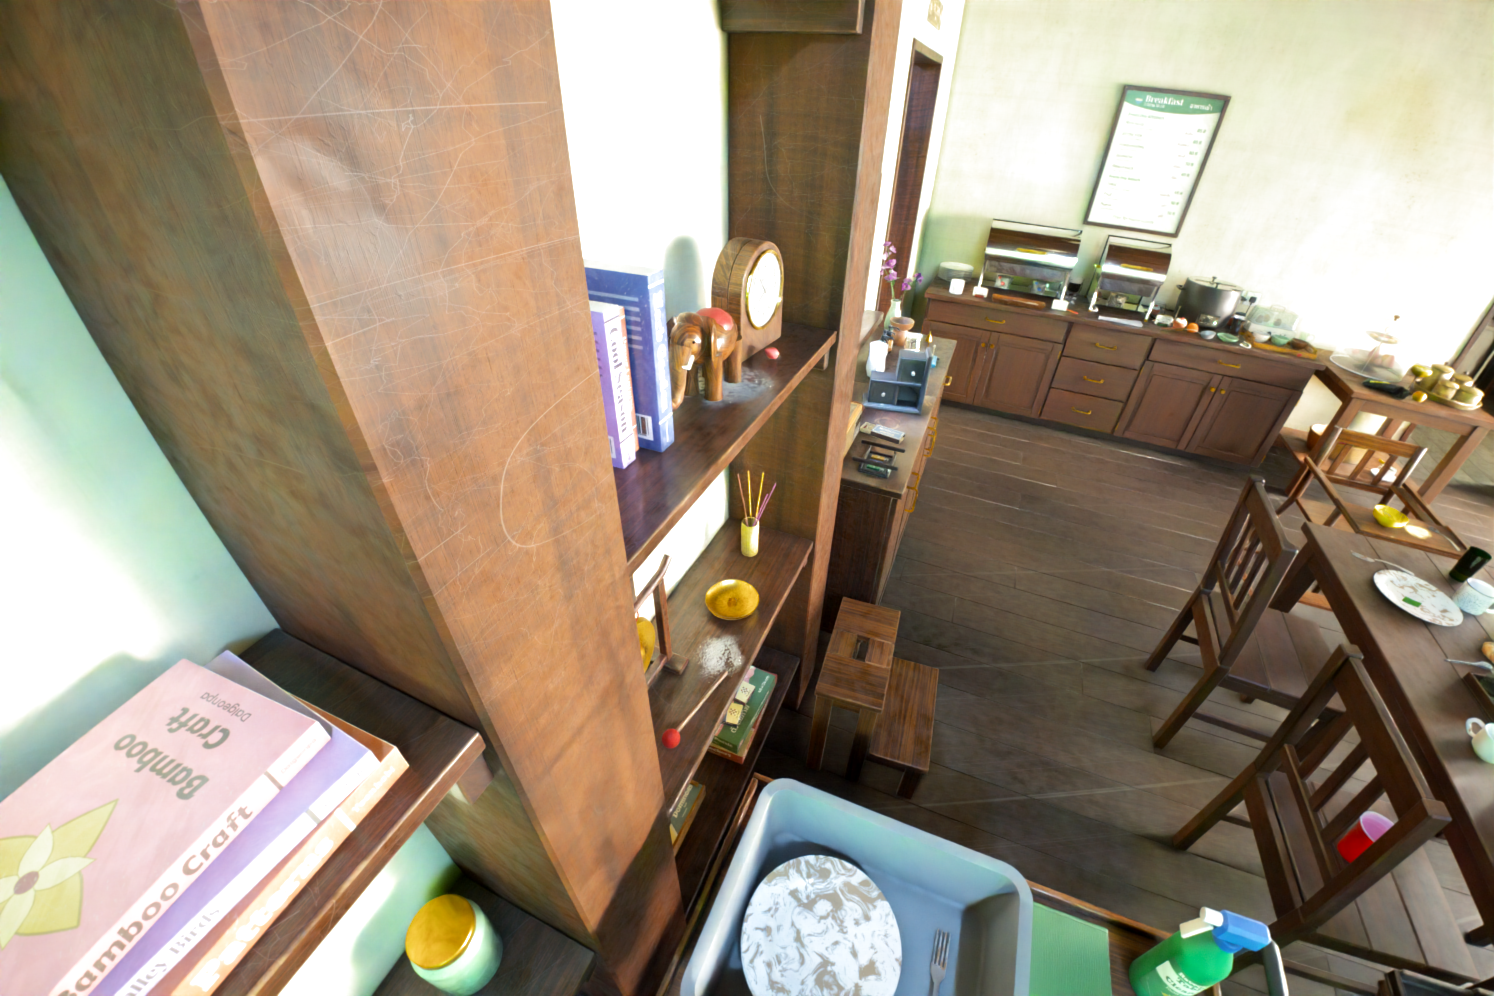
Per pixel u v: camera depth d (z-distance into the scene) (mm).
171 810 316
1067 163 3528
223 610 473
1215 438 3530
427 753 427
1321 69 2804
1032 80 3357
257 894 319
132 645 413
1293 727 1318
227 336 275
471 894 857
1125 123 3290
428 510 335
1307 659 1773
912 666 1982
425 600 355
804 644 1853
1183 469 3600
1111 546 2928
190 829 309
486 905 846
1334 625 2518
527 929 824
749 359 1073
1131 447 3801
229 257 239
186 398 334
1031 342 3653
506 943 808
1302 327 3498
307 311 244
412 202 275
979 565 2768
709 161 1048
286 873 334
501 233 332
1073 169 3533
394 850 386
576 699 558
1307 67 2824
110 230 266
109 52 197
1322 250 3242
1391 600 1558
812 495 1498
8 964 245
